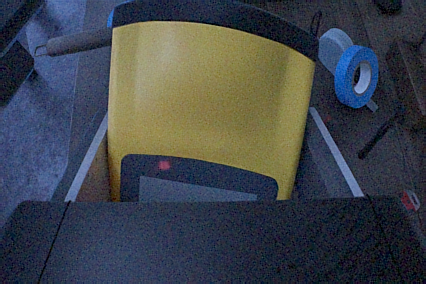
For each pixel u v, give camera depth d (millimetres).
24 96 1518
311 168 110
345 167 100
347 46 454
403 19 548
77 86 500
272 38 96
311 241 64
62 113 1480
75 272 57
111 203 69
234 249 63
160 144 111
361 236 65
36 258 58
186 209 69
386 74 504
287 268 60
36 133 1443
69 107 1491
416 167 446
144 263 59
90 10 559
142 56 101
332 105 484
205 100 100
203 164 112
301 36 101
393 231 66
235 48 93
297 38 101
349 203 72
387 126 372
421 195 431
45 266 57
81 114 482
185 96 100
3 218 1294
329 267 60
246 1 550
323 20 544
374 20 546
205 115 103
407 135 465
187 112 103
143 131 110
